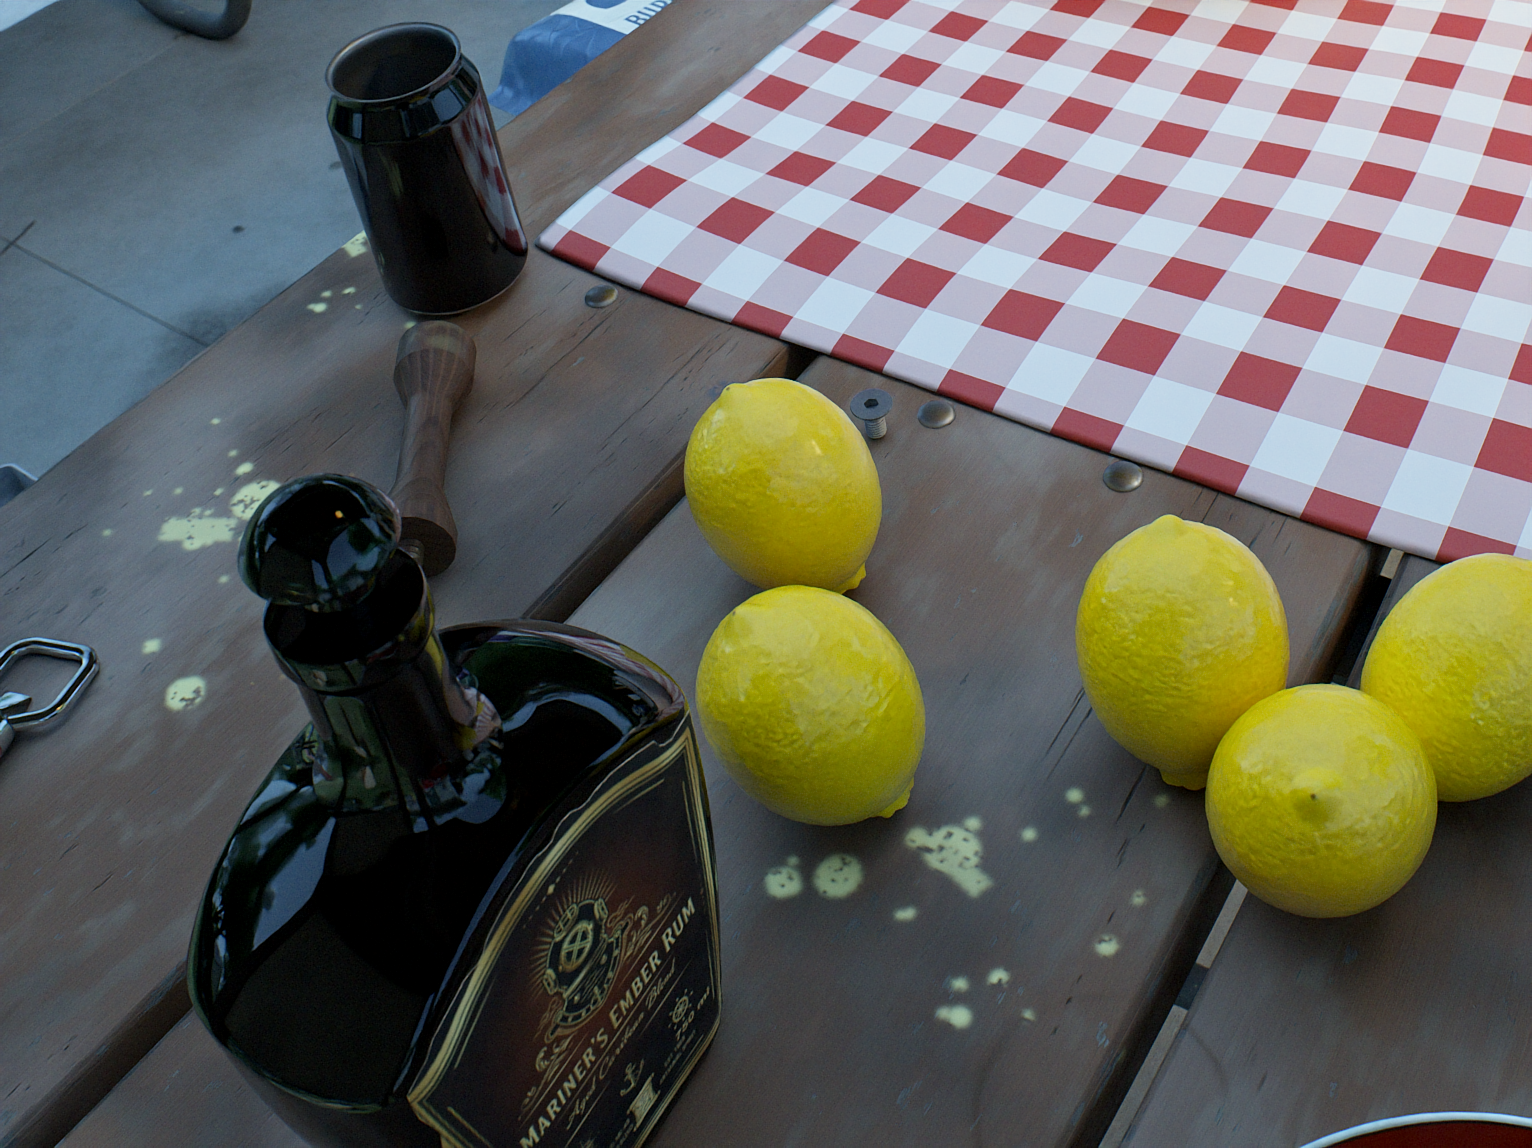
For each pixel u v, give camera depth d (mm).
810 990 417
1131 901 434
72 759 495
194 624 548
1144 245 699
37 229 2147
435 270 676
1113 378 623
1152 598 443
